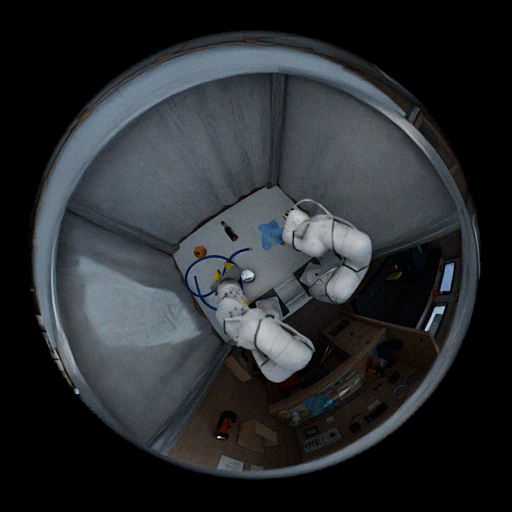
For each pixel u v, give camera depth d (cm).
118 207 39.1
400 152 15.9
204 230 93.5
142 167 35.2
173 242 88.3
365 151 27.4
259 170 79.8
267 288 83.2
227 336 78.4
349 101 16.1
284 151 64.8
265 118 44.0
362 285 124.8
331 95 18.7
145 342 31.9
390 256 114.8
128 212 45.5
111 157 21.1
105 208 33.2
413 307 71.5
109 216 35.8
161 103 17.7
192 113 27.9
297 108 33.7
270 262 86.3
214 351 63.1
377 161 26.5
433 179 9.7
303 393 65.6
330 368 114.8
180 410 16.8
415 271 84.8
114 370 13.1
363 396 46.2
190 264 89.3
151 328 38.9
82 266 19.3
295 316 151.7
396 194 27.4
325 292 36.0
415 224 24.4
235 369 76.6
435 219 14.7
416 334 32.7
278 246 88.0
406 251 98.0
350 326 109.6
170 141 33.6
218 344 72.2
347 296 30.8
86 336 11.2
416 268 82.4
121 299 31.7
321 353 138.0
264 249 88.0
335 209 64.3
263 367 32.9
